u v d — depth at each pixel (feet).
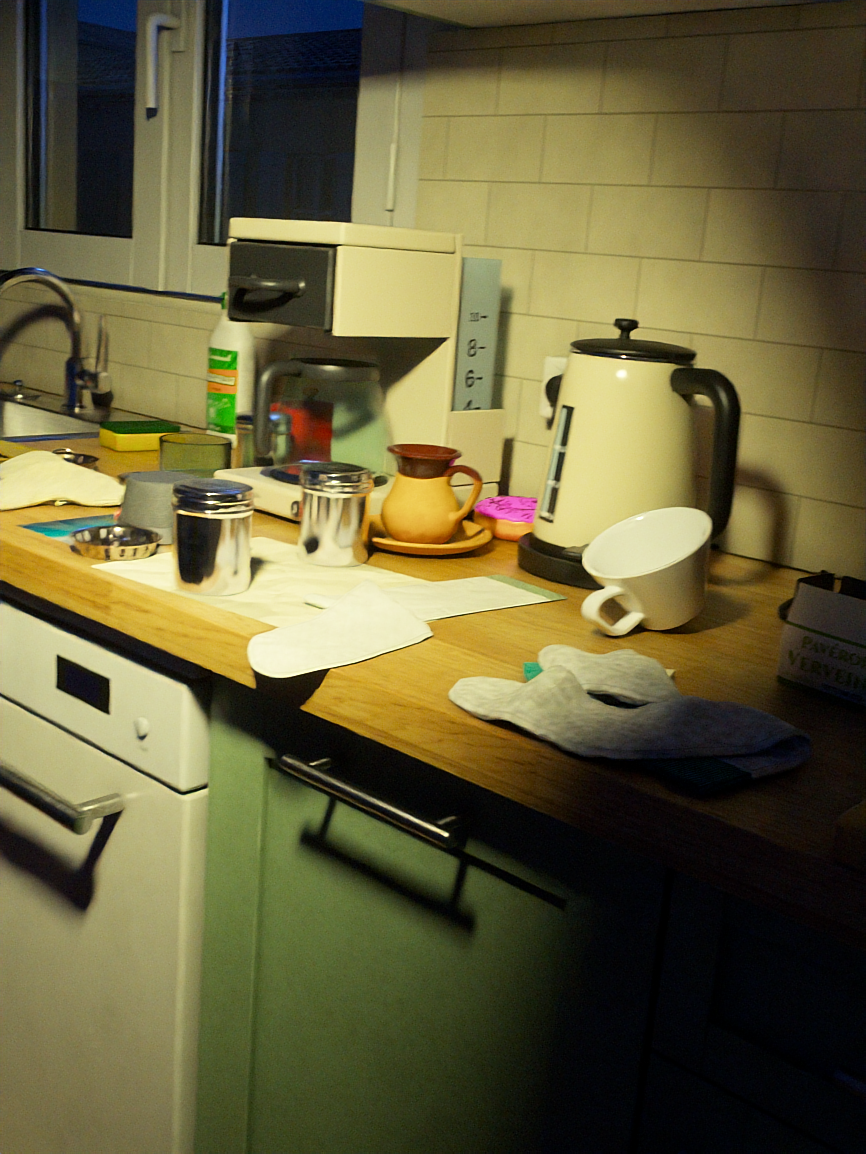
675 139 4.490
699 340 4.526
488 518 4.474
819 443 4.270
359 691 2.945
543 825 2.792
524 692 2.726
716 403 3.712
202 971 3.754
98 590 3.634
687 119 4.449
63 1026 4.255
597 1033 2.762
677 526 3.566
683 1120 2.635
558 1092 2.861
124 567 3.748
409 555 4.167
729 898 2.493
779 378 4.338
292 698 3.111
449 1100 3.144
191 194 6.422
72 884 4.097
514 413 5.132
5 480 4.576
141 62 6.557
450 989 3.092
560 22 4.754
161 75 6.398
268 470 4.818
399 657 3.118
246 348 5.874
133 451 5.718
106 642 3.833
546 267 4.935
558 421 4.000
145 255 6.739
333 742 3.230
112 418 6.602
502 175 5.023
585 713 2.705
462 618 3.493
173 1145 3.889
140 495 4.045
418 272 4.410
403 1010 3.217
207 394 6.039
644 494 3.875
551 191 4.875
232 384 5.898
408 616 3.326
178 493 3.474
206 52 6.281
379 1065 3.306
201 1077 3.828
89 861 4.008
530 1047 2.937
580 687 2.760
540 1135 2.916
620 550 3.607
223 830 3.595
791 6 4.146
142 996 3.897
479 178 5.102
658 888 2.604
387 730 2.898
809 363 4.259
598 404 3.867
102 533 4.141
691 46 4.404
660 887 2.601
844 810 2.415
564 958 2.799
